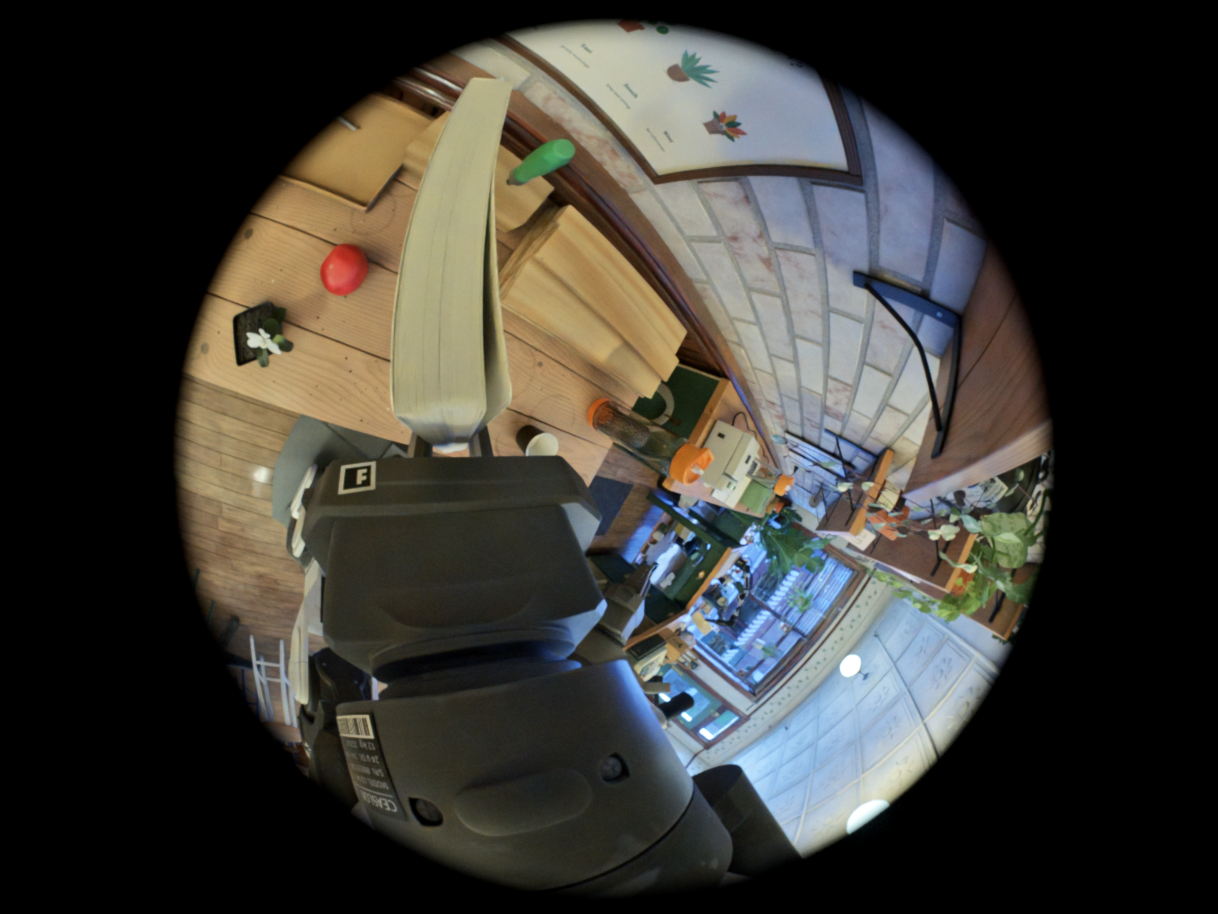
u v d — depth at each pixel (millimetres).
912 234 109
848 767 849
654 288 531
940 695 588
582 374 542
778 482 815
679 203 280
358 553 57
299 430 593
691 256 391
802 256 253
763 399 868
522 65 86
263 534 624
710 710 3722
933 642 1084
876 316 247
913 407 329
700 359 829
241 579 509
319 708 159
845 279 235
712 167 189
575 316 402
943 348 183
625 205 313
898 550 787
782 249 265
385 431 342
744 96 84
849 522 612
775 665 3447
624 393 641
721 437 793
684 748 3612
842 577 3294
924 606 425
